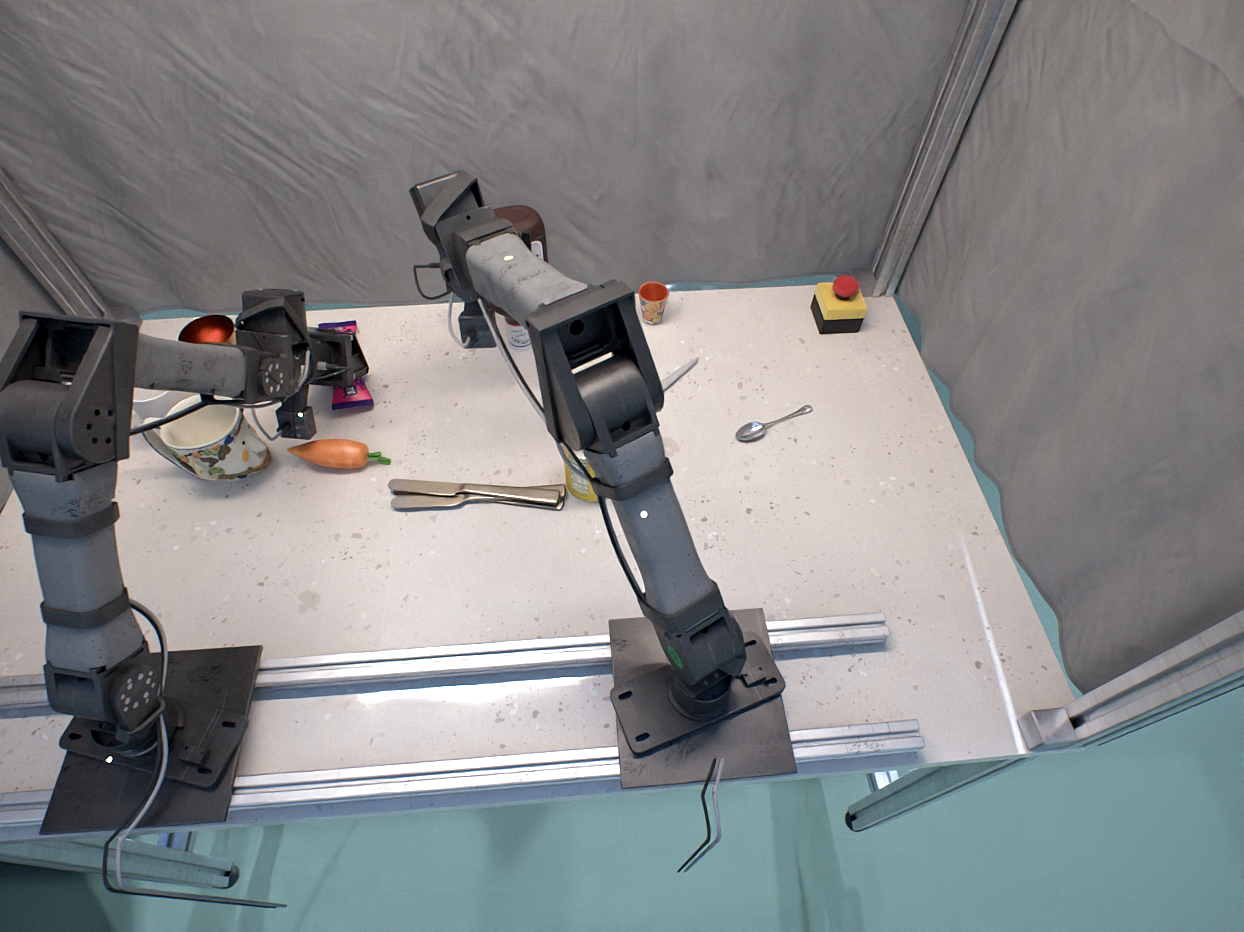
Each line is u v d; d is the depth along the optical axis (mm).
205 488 958
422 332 1138
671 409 1047
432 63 872
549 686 804
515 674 811
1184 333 634
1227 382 594
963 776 954
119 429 581
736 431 1023
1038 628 849
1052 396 833
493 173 999
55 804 691
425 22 831
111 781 705
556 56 882
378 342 1124
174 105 889
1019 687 806
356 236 1059
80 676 612
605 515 648
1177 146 632
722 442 1011
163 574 881
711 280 1204
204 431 949
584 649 804
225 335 1026
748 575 888
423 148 964
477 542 912
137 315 1133
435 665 786
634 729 732
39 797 700
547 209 1062
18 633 833
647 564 624
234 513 935
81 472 564
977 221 959
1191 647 589
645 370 579
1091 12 718
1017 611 861
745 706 747
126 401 584
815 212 1112
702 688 692
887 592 875
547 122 952
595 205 1060
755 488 965
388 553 902
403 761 754
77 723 728
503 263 644
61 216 996
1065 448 807
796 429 1026
